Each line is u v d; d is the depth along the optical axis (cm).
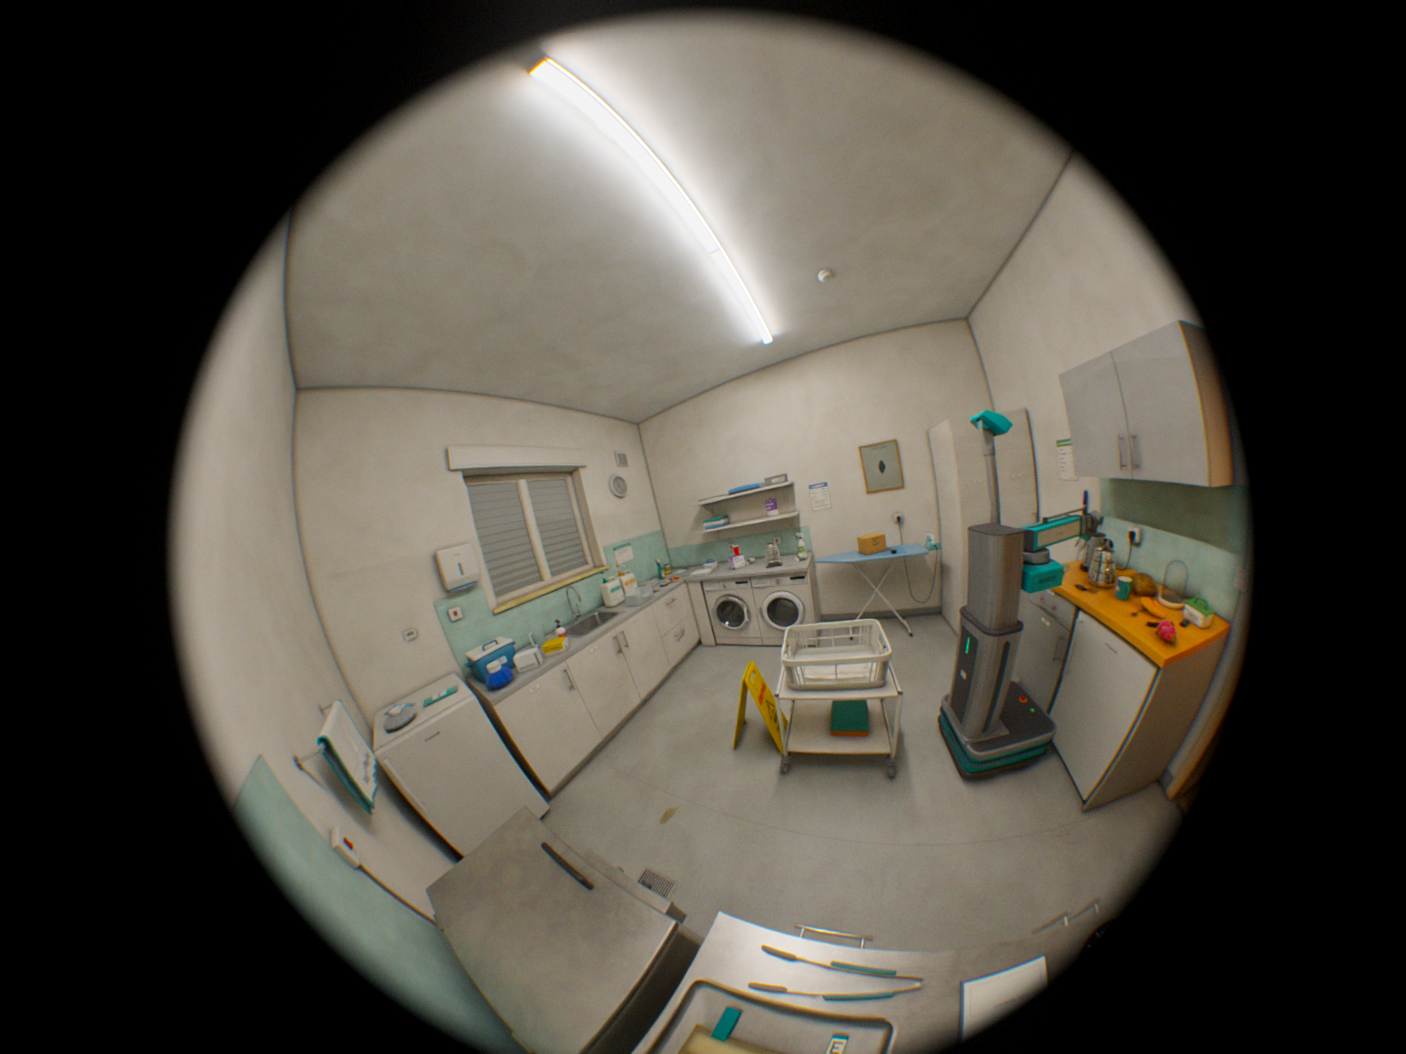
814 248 103.6
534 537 224.8
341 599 79.6
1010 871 33.0
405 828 47.1
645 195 62.4
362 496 93.8
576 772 152.9
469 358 122.6
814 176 55.7
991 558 76.2
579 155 35.7
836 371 232.3
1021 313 88.3
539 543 228.9
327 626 69.4
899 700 101.0
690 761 156.4
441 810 68.6
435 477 138.3
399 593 113.1
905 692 162.6
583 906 29.1
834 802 105.4
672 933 25.1
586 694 170.8
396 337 72.8
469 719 98.3
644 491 353.6
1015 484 145.9
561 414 241.5
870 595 275.2
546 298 105.9
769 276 128.0
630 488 329.3
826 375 237.8
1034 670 97.7
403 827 46.2
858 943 37.7
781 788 123.1
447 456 145.7
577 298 114.9
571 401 237.1
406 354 87.8
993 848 46.8
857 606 284.7
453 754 85.4
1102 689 43.9
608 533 289.3
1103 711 40.1
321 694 42.3
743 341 205.4
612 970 16.4
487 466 171.4
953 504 186.1
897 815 85.6
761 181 60.5
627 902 31.1
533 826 48.6
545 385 193.4
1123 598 45.1
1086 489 84.3
